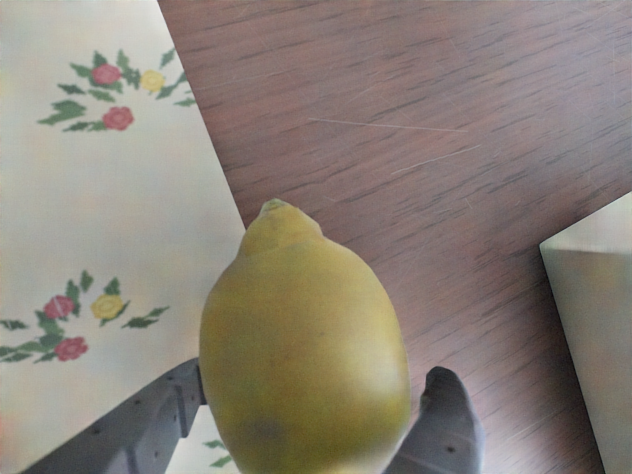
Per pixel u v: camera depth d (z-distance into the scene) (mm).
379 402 85
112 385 111
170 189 114
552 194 161
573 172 164
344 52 130
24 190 102
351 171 132
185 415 98
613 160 172
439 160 143
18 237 102
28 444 105
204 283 118
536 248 160
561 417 168
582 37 163
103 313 110
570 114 163
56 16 103
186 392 99
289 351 80
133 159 110
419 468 70
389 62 135
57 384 107
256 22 120
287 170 125
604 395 160
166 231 114
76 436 80
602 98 168
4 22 100
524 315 159
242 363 82
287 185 125
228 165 119
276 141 124
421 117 140
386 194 137
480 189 150
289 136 125
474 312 151
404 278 140
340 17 129
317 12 126
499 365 156
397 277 140
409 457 73
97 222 108
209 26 116
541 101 157
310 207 128
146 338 114
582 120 165
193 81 115
